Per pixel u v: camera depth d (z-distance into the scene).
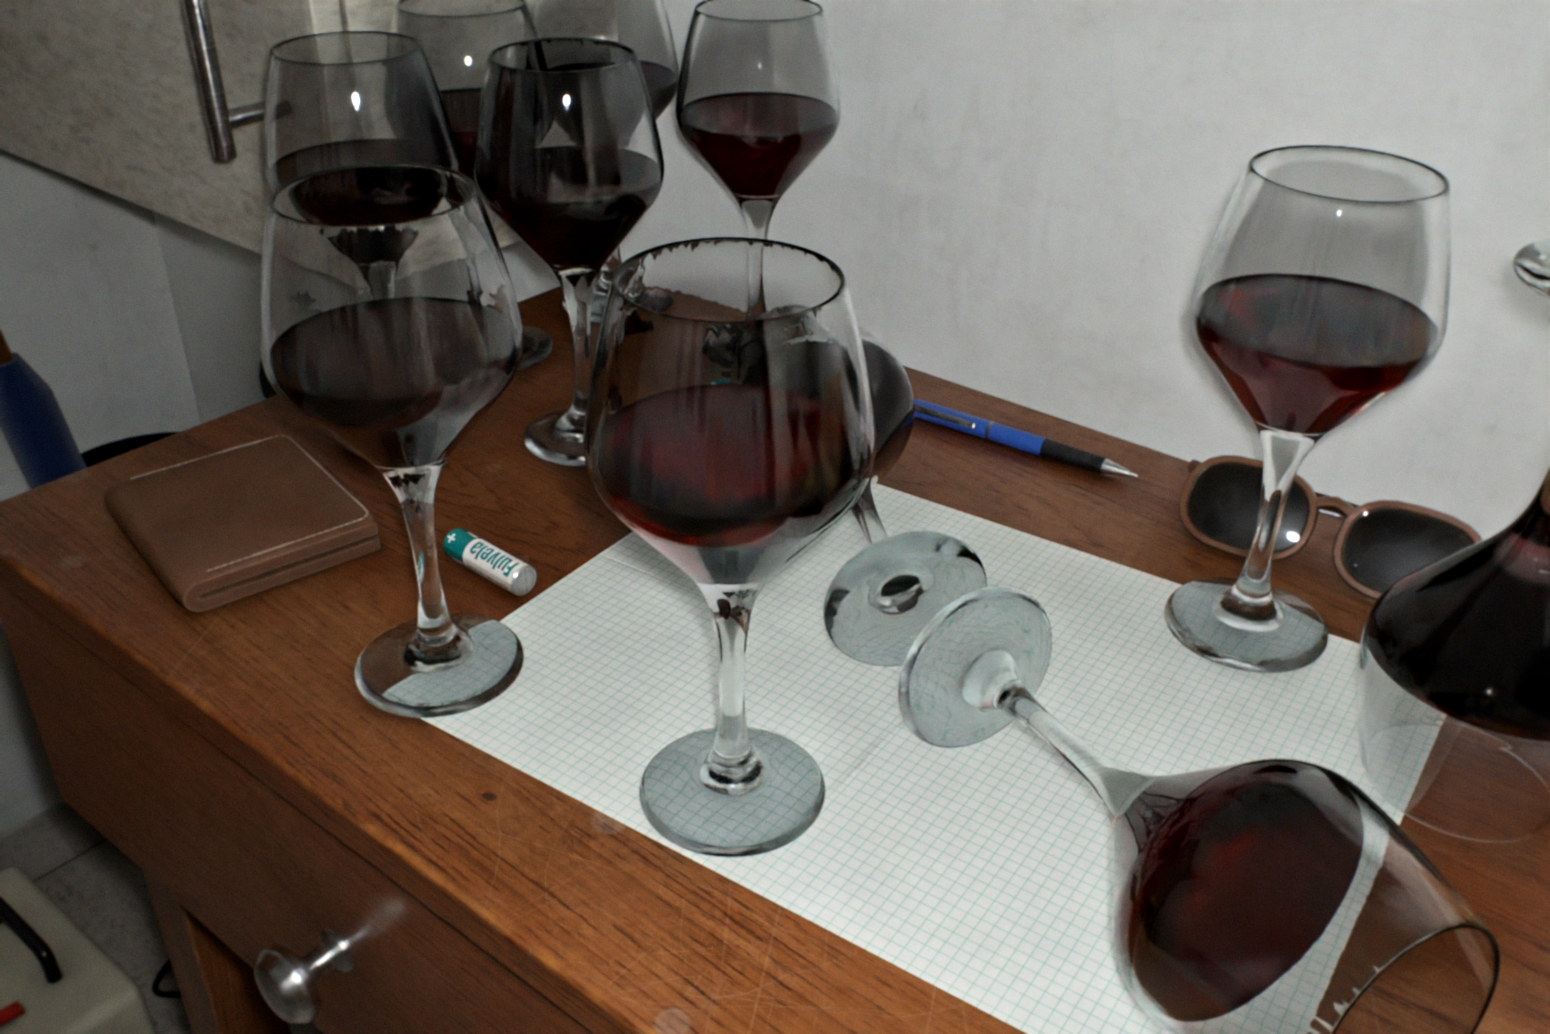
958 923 0.458
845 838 0.491
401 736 0.536
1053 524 0.674
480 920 0.463
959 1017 0.426
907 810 0.503
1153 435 0.760
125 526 0.642
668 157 0.910
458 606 0.610
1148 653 0.585
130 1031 1.182
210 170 0.853
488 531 0.664
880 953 0.447
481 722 0.543
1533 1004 0.432
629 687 0.562
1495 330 0.625
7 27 0.951
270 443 0.700
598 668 0.573
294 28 0.739
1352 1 0.609
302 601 0.613
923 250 0.809
